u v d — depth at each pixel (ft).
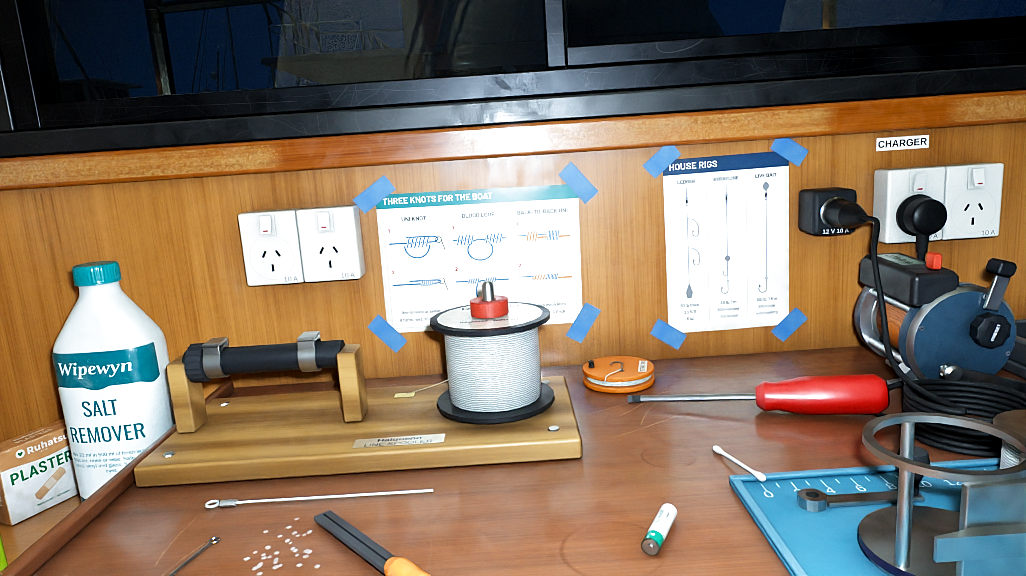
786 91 2.320
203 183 2.371
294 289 2.446
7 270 2.422
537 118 2.328
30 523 2.256
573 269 2.440
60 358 2.027
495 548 1.384
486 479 1.674
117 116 2.318
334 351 1.897
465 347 1.818
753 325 2.487
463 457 1.734
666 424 1.922
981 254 2.449
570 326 2.484
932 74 2.314
